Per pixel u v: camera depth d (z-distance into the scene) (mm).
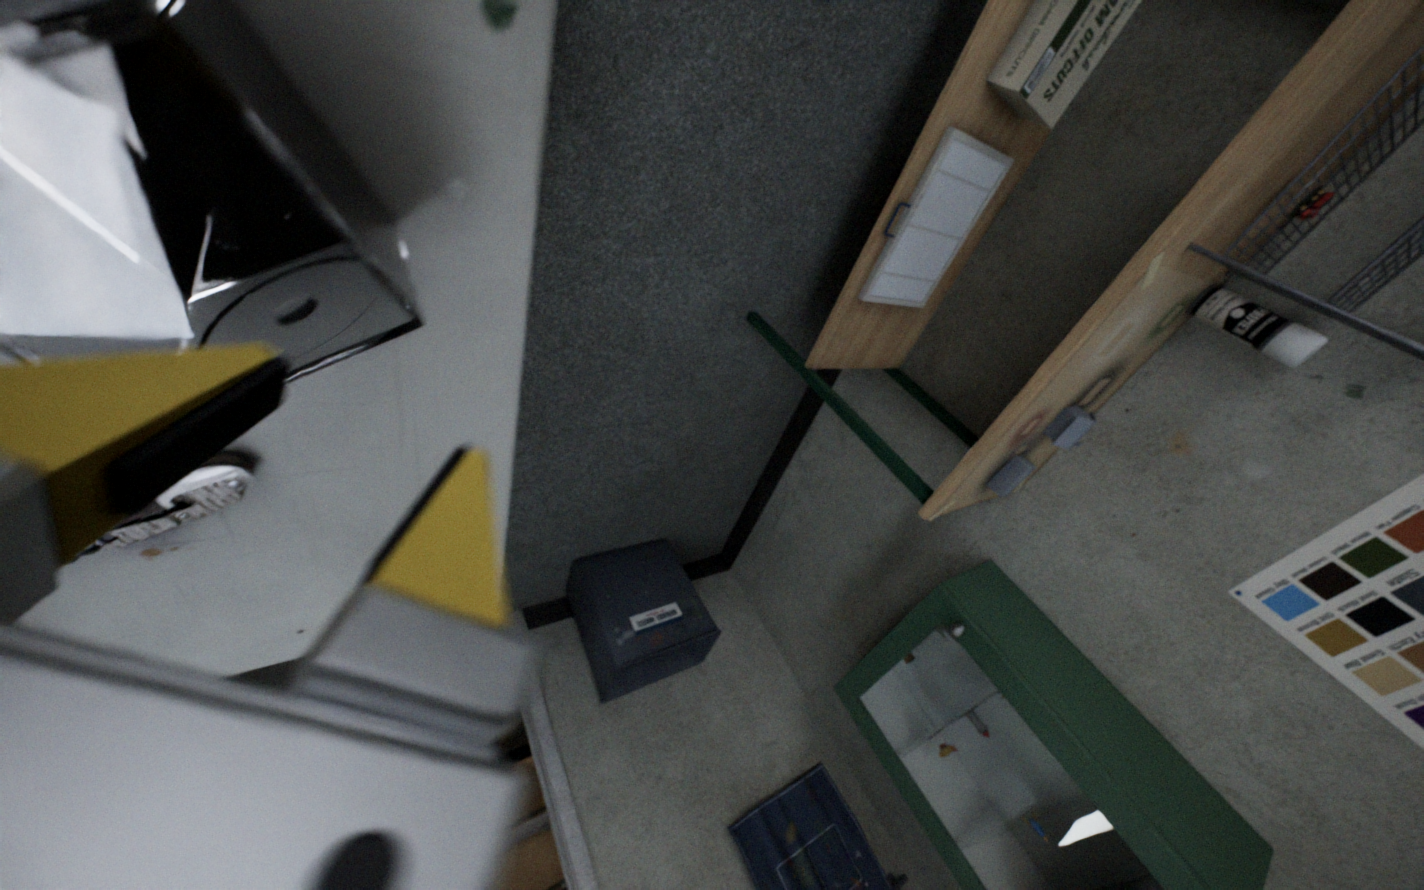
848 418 1269
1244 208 786
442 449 279
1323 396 924
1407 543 865
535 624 2034
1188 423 1081
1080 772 1069
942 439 1552
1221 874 956
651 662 2048
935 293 1431
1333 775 966
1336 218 889
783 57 1081
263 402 77
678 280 1339
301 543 275
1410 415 849
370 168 181
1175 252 769
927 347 1559
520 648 65
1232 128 980
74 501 55
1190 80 1020
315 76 159
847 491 1892
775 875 1624
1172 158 1055
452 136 187
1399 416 858
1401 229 836
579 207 1083
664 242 1242
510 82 184
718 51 1010
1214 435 1049
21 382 54
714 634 2019
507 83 184
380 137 177
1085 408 1133
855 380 1803
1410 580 866
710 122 1098
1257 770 1052
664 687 2031
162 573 247
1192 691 1125
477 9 167
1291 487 969
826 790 1879
